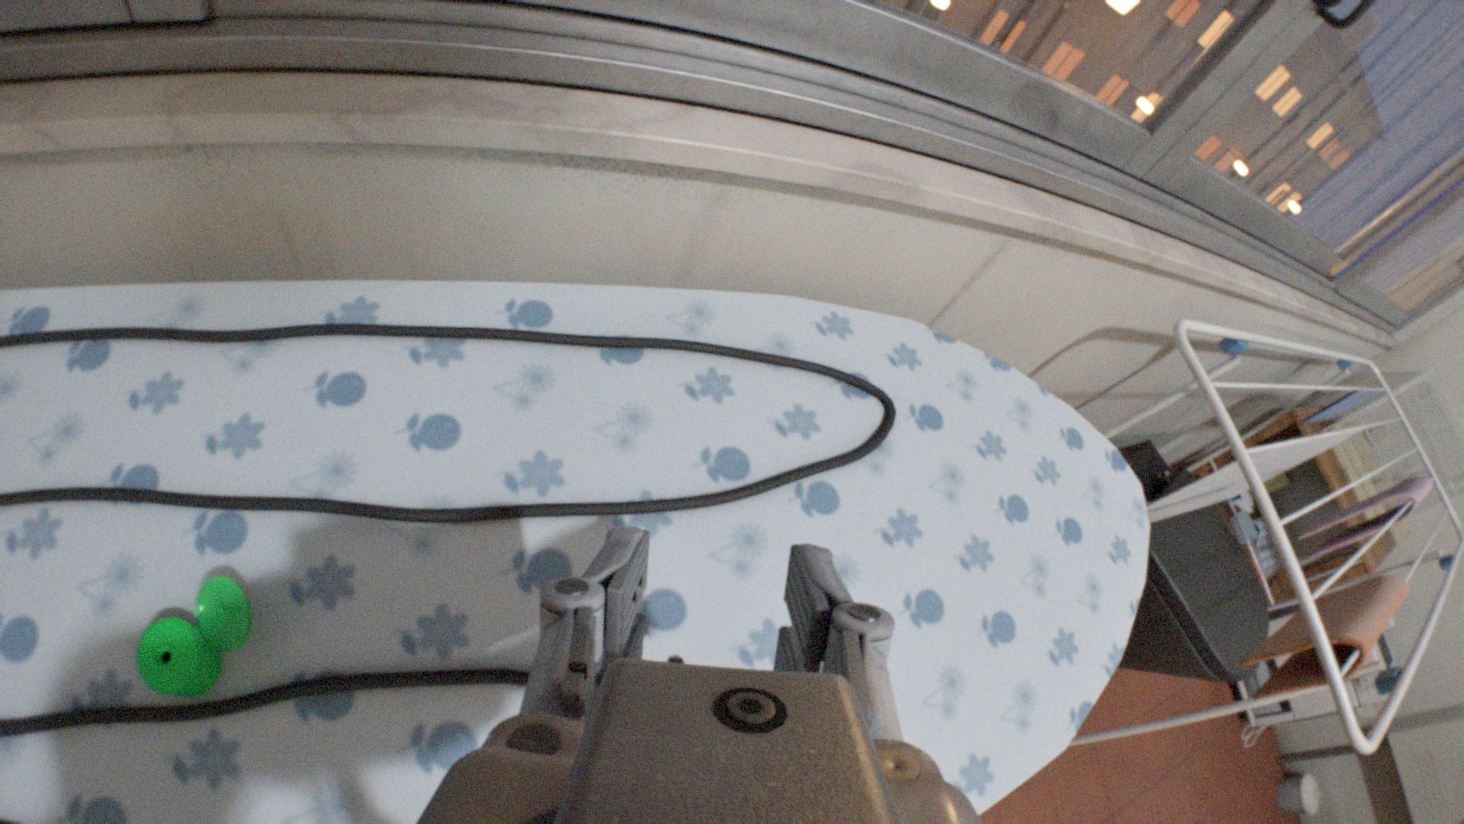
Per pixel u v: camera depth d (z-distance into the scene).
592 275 0.398
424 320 0.292
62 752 0.133
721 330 0.362
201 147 0.222
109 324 0.217
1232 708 0.595
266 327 0.255
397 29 0.245
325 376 0.256
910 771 0.080
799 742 0.055
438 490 0.253
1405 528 1.154
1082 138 0.475
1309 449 0.725
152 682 0.151
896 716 0.105
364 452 0.247
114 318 0.219
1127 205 0.490
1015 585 0.345
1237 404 1.218
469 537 0.248
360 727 0.191
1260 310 0.719
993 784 0.272
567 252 0.372
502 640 0.232
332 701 0.192
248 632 0.173
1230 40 0.391
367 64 0.246
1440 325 1.134
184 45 0.196
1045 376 0.746
